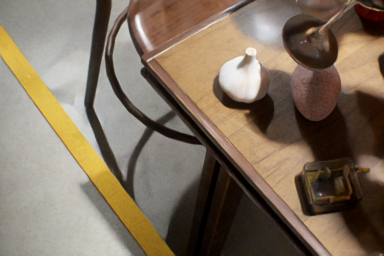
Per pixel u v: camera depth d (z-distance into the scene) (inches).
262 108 29.99
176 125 63.60
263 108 30.00
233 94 29.06
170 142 62.58
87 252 41.06
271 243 58.09
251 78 28.71
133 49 67.91
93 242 41.44
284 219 27.45
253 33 32.23
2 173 43.38
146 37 45.99
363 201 27.94
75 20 69.33
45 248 40.95
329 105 28.45
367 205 27.86
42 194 42.85
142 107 64.35
